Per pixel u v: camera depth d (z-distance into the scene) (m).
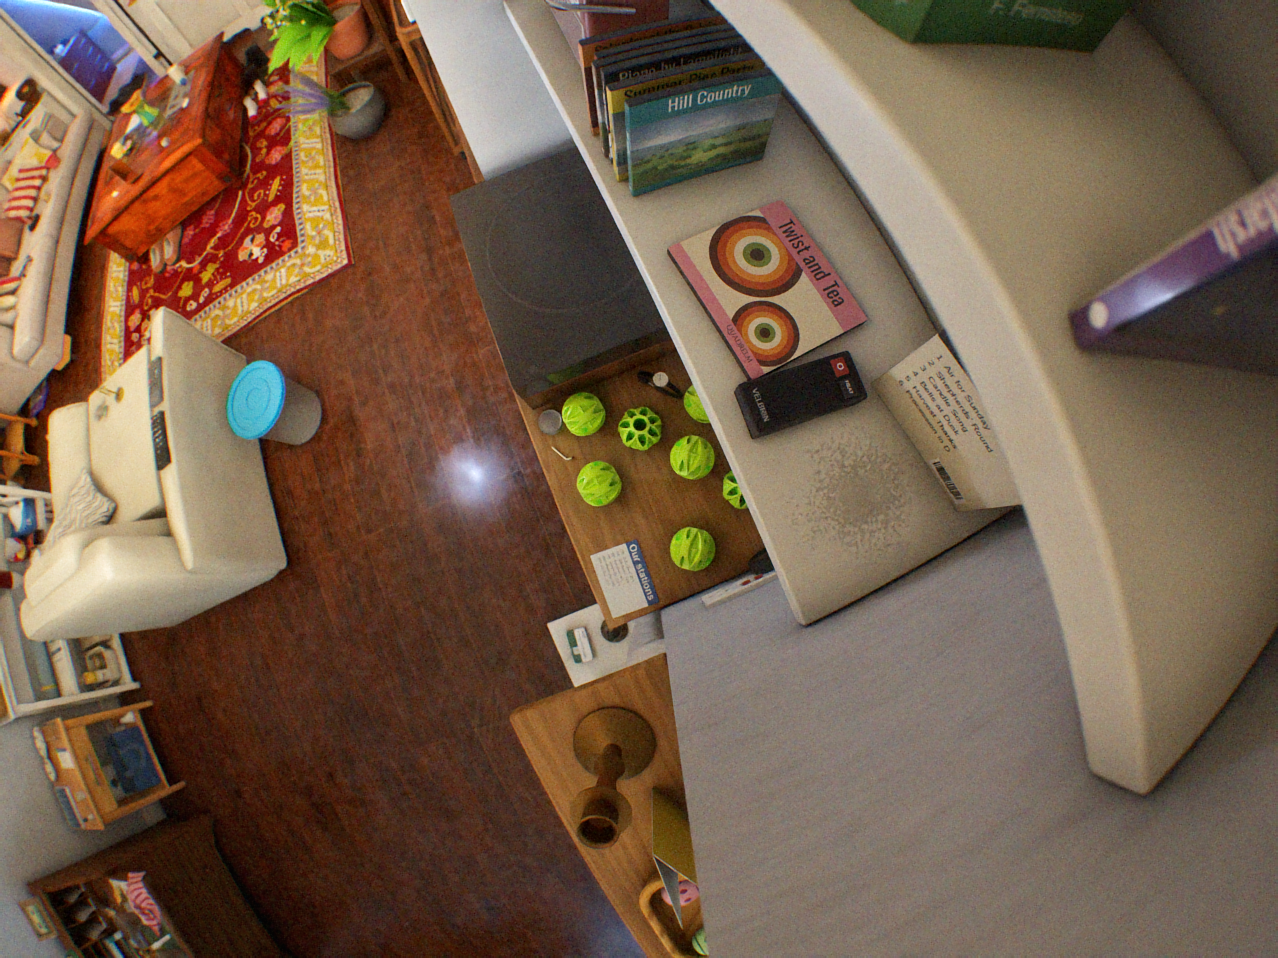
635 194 0.462
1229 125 0.109
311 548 1.681
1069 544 0.096
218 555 1.223
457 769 1.575
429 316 1.807
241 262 1.849
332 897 1.457
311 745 1.569
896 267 0.459
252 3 1.996
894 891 0.104
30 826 0.661
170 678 1.581
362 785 1.552
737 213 0.465
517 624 1.655
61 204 1.555
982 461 0.351
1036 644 0.193
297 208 1.884
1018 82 0.104
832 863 0.129
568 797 0.544
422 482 1.720
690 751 0.268
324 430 1.744
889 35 0.104
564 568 1.683
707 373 0.442
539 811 1.557
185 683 1.582
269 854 1.475
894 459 0.432
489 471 1.726
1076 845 0.080
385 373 1.776
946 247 0.102
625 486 0.919
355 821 1.526
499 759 1.584
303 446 1.735
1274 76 0.067
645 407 0.891
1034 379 0.093
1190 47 0.104
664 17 0.394
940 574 0.374
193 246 1.872
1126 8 0.083
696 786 0.223
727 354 0.444
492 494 1.716
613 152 0.429
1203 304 0.058
